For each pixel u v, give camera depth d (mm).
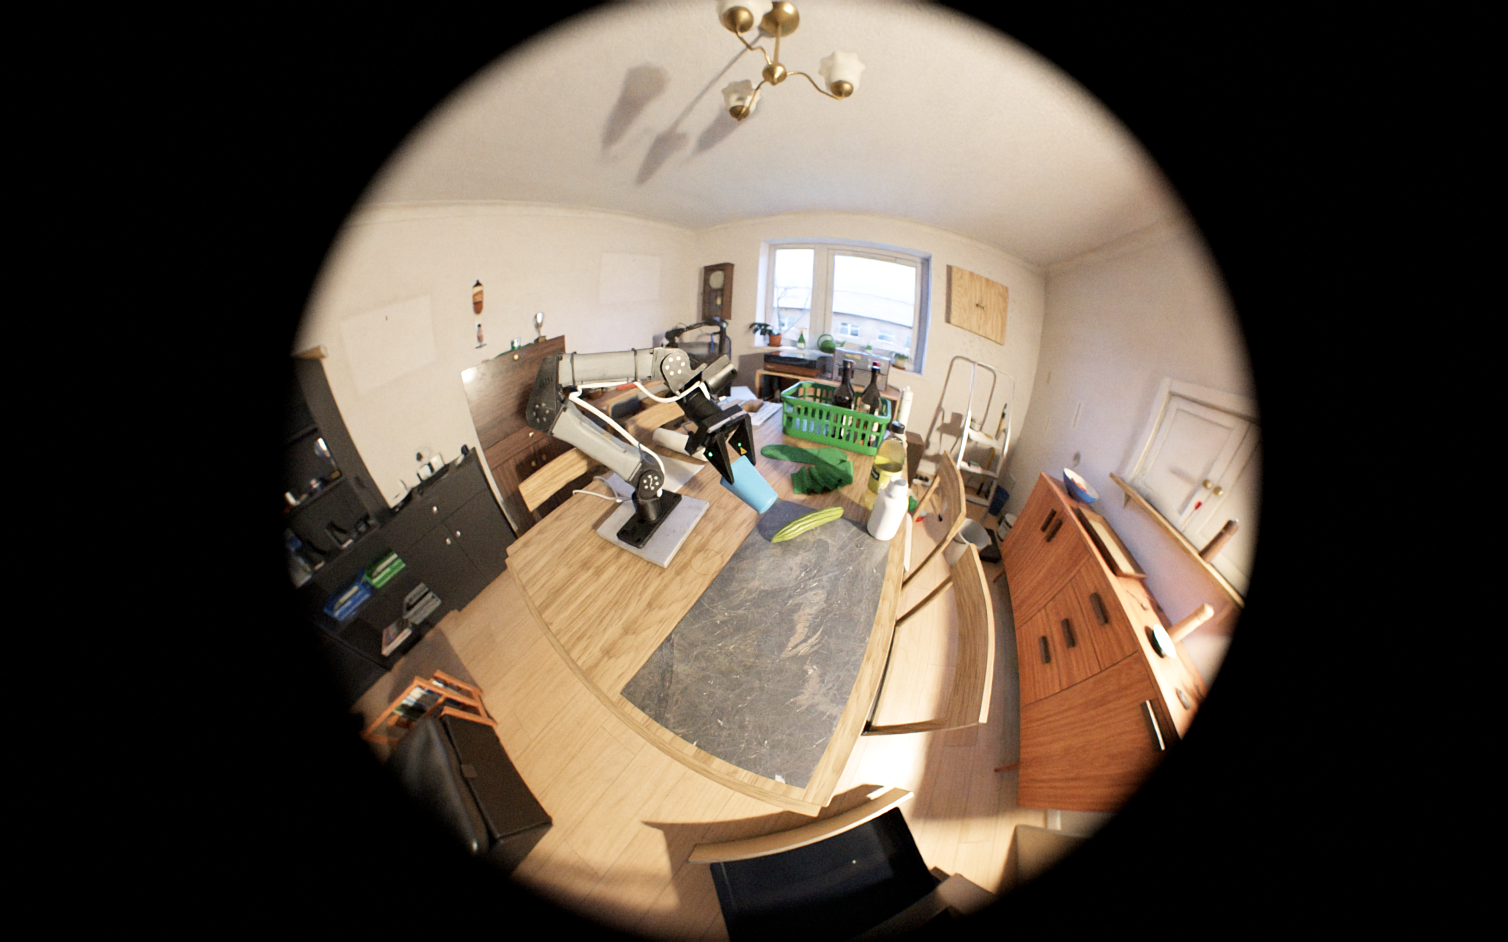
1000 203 394
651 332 2146
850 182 828
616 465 427
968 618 343
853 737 184
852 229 1443
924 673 724
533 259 712
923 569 685
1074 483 552
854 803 235
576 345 1445
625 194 798
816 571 473
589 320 1456
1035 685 282
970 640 294
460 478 578
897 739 461
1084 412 637
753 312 2250
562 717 378
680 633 338
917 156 375
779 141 486
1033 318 1022
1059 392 910
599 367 331
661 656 293
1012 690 435
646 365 379
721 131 386
